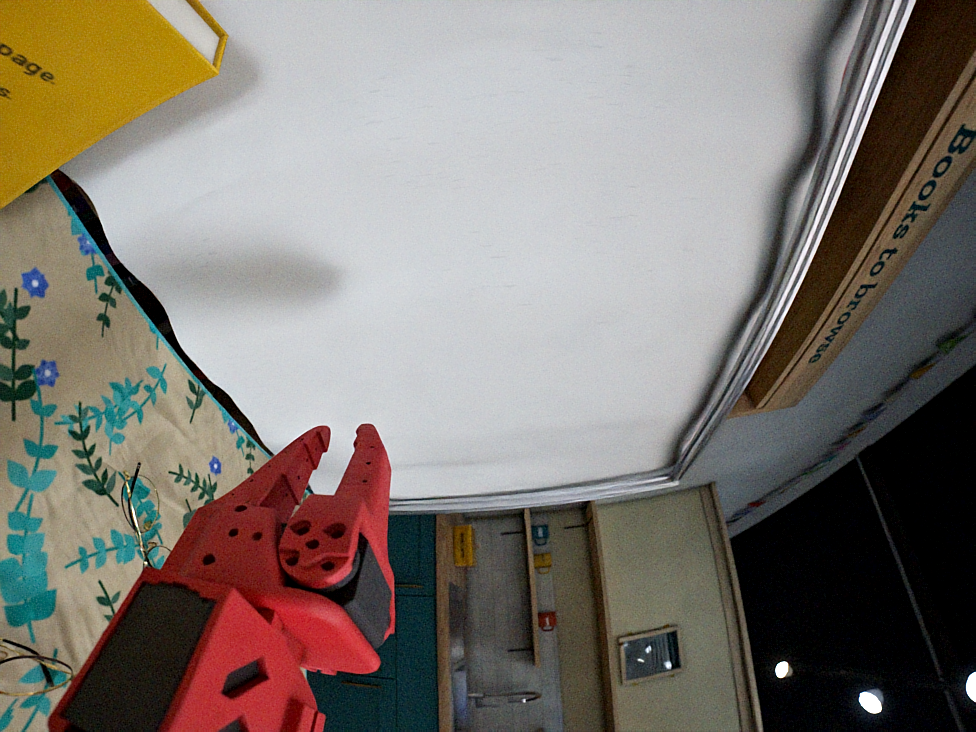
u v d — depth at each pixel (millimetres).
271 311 336
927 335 959
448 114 213
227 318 340
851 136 167
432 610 1354
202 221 253
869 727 1480
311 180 241
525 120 216
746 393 717
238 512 93
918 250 648
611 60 186
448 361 399
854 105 148
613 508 2082
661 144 222
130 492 259
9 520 141
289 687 64
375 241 296
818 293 464
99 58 70
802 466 2103
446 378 424
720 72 179
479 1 159
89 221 352
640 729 1294
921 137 223
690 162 233
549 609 1782
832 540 2388
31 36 52
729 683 1333
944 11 153
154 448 303
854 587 2014
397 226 286
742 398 712
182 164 219
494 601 1846
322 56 181
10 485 147
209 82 174
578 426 493
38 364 180
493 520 2131
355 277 318
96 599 192
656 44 175
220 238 272
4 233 148
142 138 194
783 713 2468
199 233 262
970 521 1154
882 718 1405
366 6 154
